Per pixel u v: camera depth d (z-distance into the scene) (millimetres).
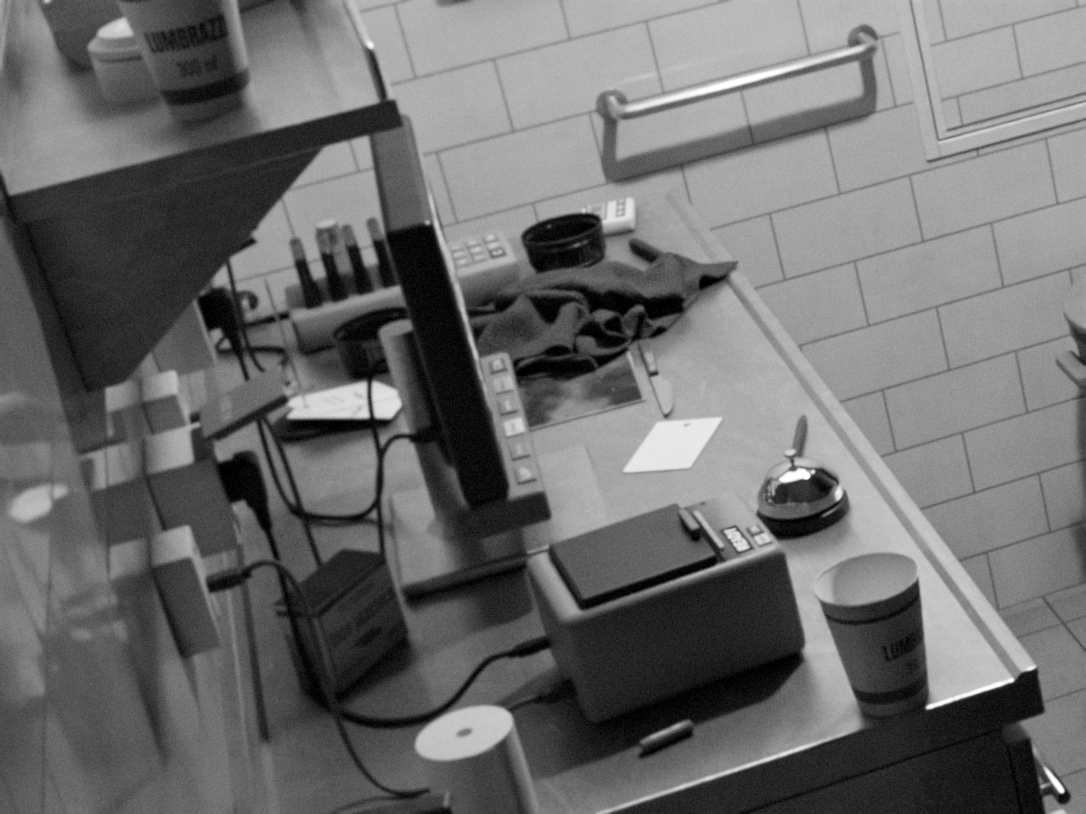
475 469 2228
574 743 2049
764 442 2517
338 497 2566
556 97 3466
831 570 2015
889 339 3757
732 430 2556
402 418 2726
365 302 2945
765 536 2086
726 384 2665
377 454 2490
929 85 3637
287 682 2225
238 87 1790
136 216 1779
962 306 3777
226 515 2052
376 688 2188
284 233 3410
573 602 2041
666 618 2049
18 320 1570
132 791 1442
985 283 3777
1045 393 3875
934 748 2023
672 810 1965
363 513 2507
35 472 1447
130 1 1743
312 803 2031
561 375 2759
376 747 2096
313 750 2108
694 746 2014
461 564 2348
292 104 1780
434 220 2177
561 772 2012
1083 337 3587
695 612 2057
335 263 2939
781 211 3631
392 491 2557
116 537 1723
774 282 3666
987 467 3888
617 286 2828
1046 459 3916
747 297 2866
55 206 1703
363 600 2208
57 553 1436
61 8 1944
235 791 1949
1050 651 3843
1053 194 3761
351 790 2040
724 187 3590
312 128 1740
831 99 3596
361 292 2960
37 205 1699
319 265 3441
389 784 2039
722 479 2455
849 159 3637
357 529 2489
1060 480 3938
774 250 3648
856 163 3642
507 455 2332
